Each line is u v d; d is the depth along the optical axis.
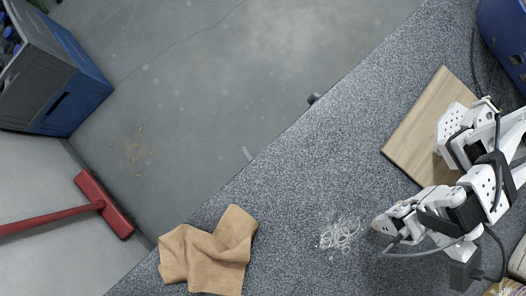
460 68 0.624
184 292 0.611
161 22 1.537
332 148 0.619
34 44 0.868
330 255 0.613
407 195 0.616
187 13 1.538
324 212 0.615
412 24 0.626
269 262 0.613
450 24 0.626
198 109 1.524
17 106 1.004
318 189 0.617
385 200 0.616
